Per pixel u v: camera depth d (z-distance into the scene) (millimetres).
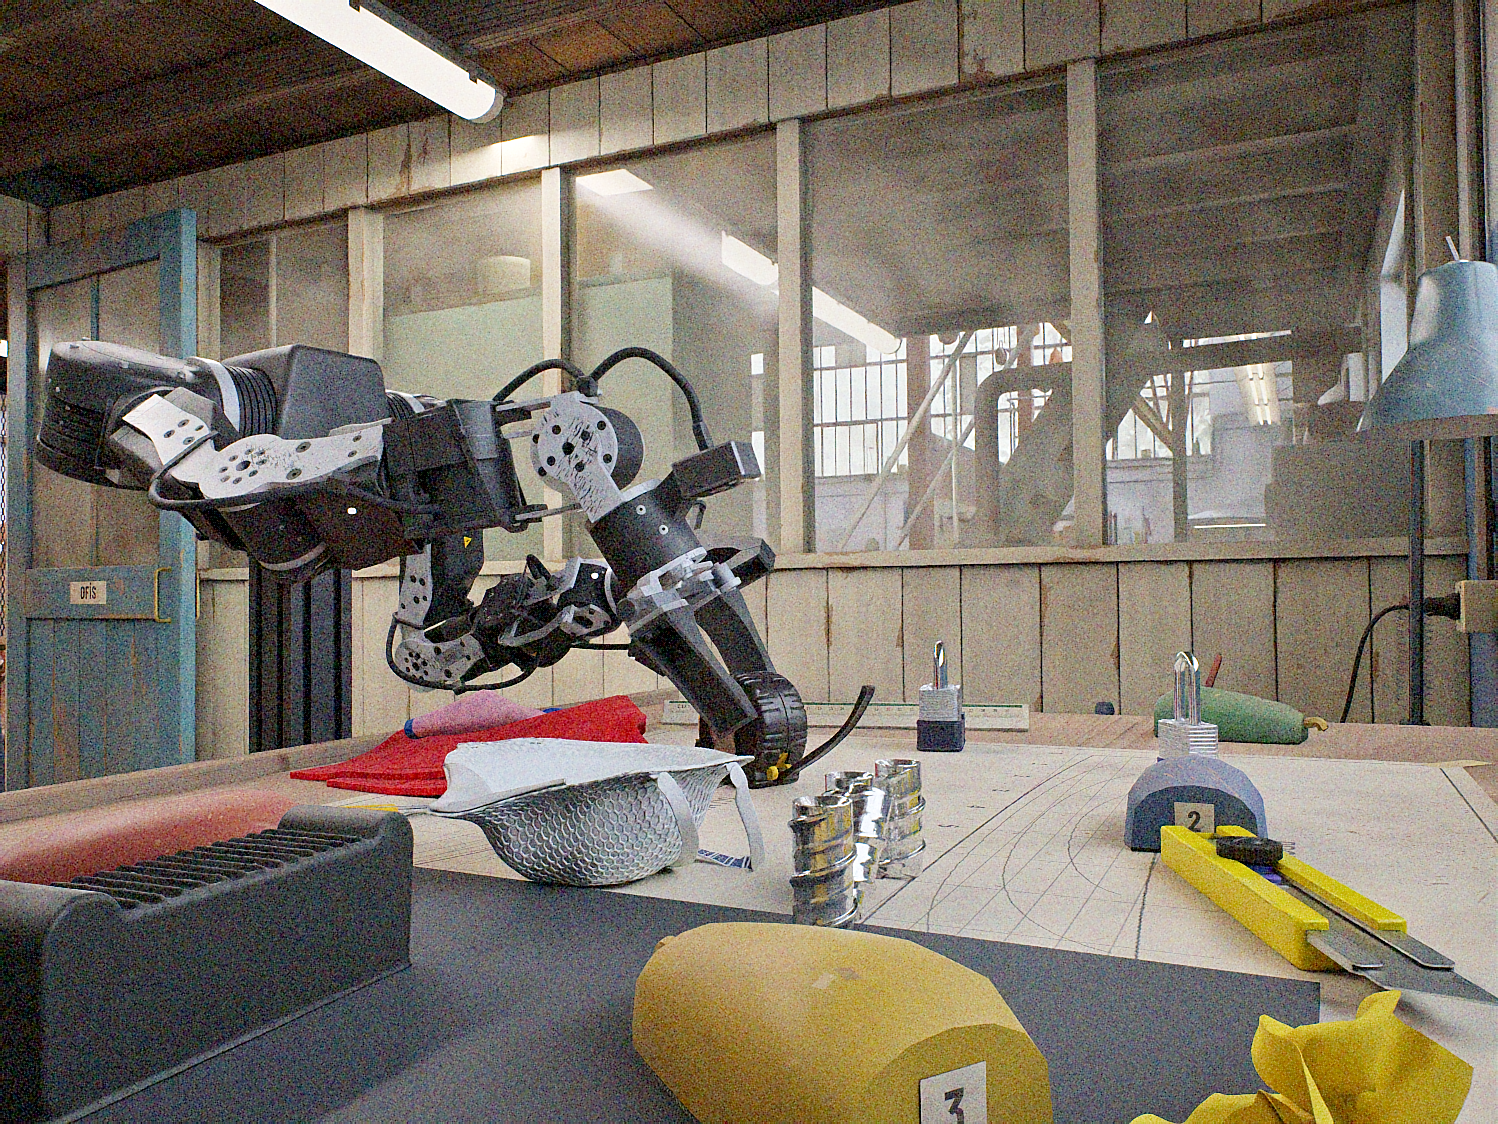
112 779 665
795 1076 210
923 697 835
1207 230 3902
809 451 2410
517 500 730
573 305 2686
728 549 1016
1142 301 4802
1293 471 2123
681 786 441
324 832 344
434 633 1185
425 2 2477
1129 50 2107
